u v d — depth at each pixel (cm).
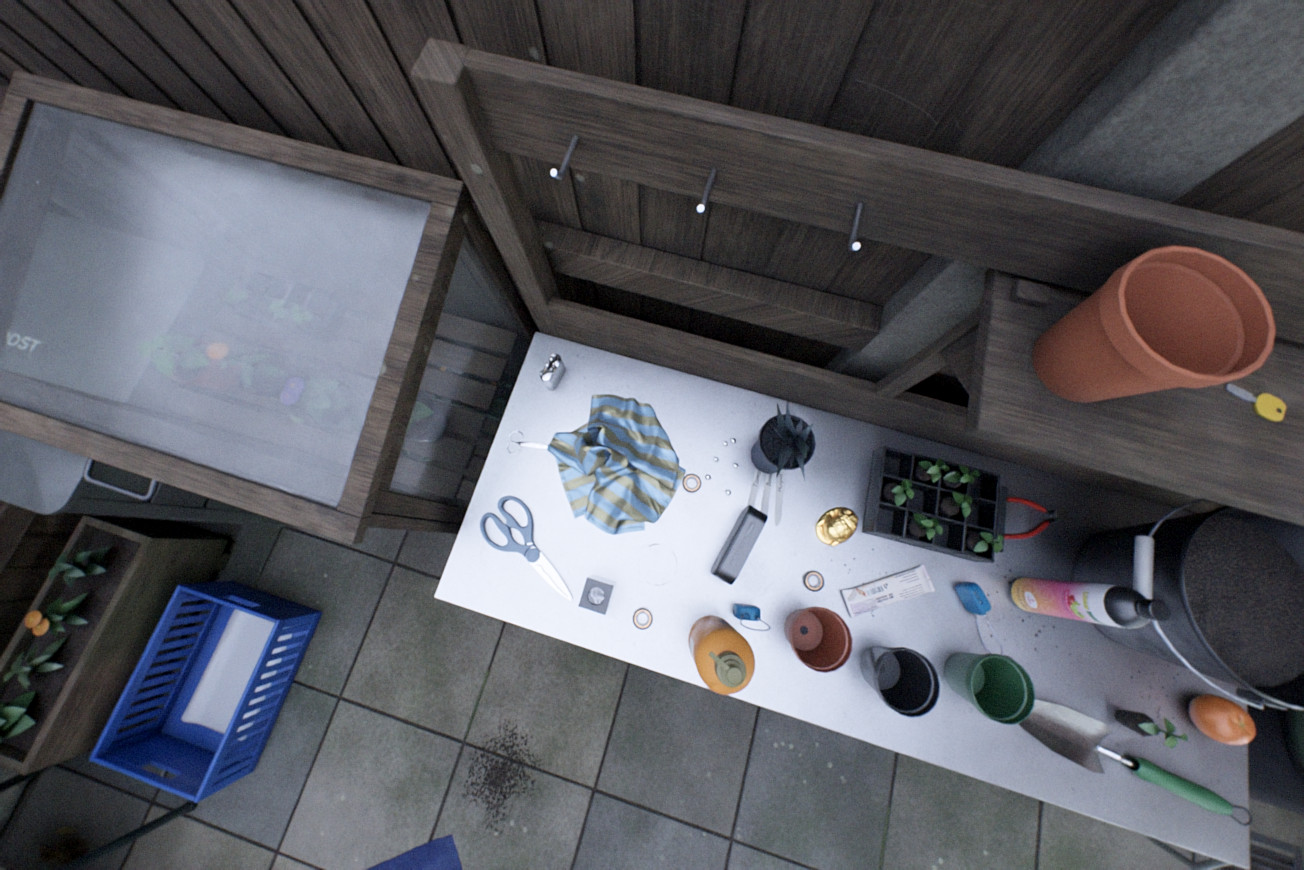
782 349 89.5
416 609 158.4
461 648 155.1
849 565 77.5
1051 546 77.7
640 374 86.5
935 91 39.5
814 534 78.8
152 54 63.6
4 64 76.3
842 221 44.6
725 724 148.3
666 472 80.2
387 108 60.4
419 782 145.7
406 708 150.9
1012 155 42.6
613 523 78.4
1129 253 38.9
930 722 71.6
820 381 73.6
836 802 142.6
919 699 67.1
